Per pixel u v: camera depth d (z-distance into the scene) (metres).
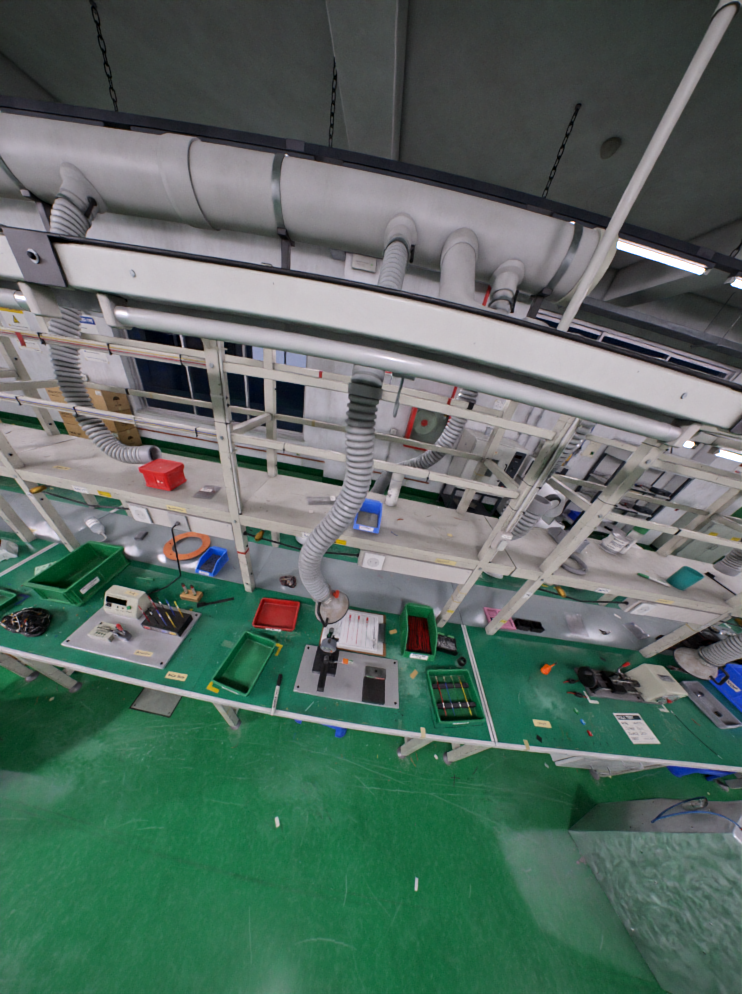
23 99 1.228
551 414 3.290
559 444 0.649
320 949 0.792
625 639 1.348
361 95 1.050
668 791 1.341
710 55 0.303
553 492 1.266
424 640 1.103
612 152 1.267
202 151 0.660
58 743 1.087
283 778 1.161
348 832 1.046
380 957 0.798
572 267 0.736
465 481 0.758
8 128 0.644
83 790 0.987
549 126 1.255
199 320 0.307
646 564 1.162
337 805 1.115
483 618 1.317
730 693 1.111
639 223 1.739
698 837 0.747
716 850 0.710
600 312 2.342
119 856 0.871
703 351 2.672
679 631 1.136
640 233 1.353
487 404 3.312
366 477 0.668
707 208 1.472
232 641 0.978
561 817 1.191
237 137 1.281
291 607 1.166
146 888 0.826
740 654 0.965
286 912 0.844
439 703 0.900
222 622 1.037
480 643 1.180
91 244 0.268
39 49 1.286
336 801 1.126
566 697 1.011
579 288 0.481
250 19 1.043
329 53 1.129
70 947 0.705
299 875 0.922
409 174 1.321
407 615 1.110
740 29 0.779
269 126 1.603
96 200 0.747
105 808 0.961
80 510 1.429
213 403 0.673
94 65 1.342
